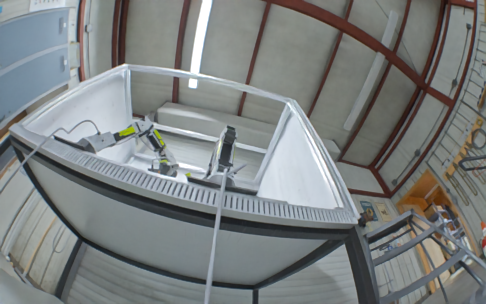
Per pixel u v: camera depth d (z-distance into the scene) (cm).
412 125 239.8
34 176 41.5
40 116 42.2
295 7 163.9
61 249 85.5
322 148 73.5
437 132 172.4
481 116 74.4
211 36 213.8
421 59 182.4
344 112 275.2
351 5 158.5
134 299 83.6
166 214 35.0
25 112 180.4
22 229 66.0
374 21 169.6
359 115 277.7
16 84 41.9
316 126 298.7
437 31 129.0
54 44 67.7
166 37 212.7
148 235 52.7
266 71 245.0
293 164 106.8
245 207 35.5
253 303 86.7
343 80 241.5
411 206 249.1
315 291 119.7
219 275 81.1
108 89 99.5
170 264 76.1
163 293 96.8
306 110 283.6
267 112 287.2
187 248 56.1
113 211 45.0
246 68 244.9
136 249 67.8
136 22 191.7
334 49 206.1
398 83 225.2
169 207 34.6
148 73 247.5
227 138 74.9
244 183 181.5
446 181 145.3
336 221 37.9
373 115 273.0
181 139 263.4
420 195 301.6
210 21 200.1
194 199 33.7
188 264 71.1
